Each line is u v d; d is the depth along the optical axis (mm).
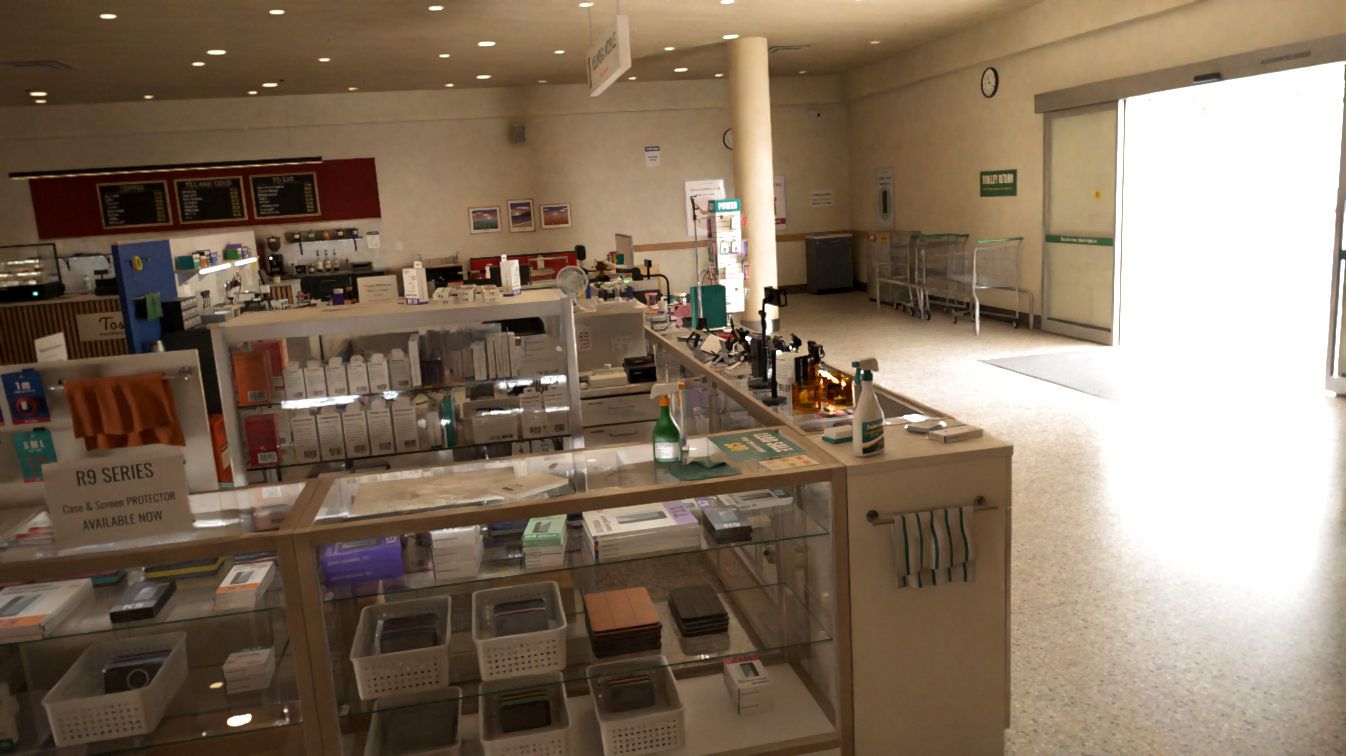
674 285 15171
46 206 13123
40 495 2587
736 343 4377
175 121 13169
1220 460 5500
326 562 2415
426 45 10082
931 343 10053
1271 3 7151
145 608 2287
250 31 8745
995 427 6533
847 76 14771
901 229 13757
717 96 14668
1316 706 2973
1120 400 7058
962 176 11909
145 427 2538
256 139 13549
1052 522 4690
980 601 2709
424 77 12483
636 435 4906
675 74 13786
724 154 14983
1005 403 7203
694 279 15222
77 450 2588
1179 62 8130
